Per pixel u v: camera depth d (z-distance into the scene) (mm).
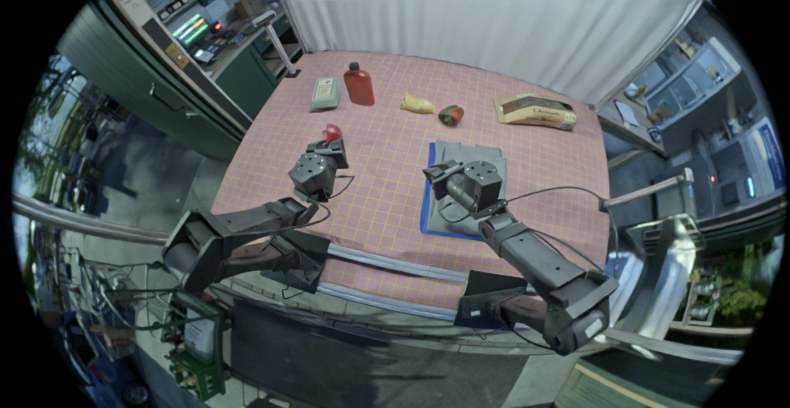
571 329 193
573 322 210
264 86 1398
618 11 285
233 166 746
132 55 278
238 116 1071
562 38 537
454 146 737
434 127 770
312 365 1273
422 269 618
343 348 1322
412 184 715
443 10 595
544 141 757
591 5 331
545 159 736
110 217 1590
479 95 814
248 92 1268
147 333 1203
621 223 1515
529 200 696
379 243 667
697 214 869
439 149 721
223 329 1195
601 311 204
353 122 781
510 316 400
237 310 1380
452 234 651
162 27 334
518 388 1170
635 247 1209
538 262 286
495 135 762
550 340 230
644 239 1445
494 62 798
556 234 663
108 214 1602
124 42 204
